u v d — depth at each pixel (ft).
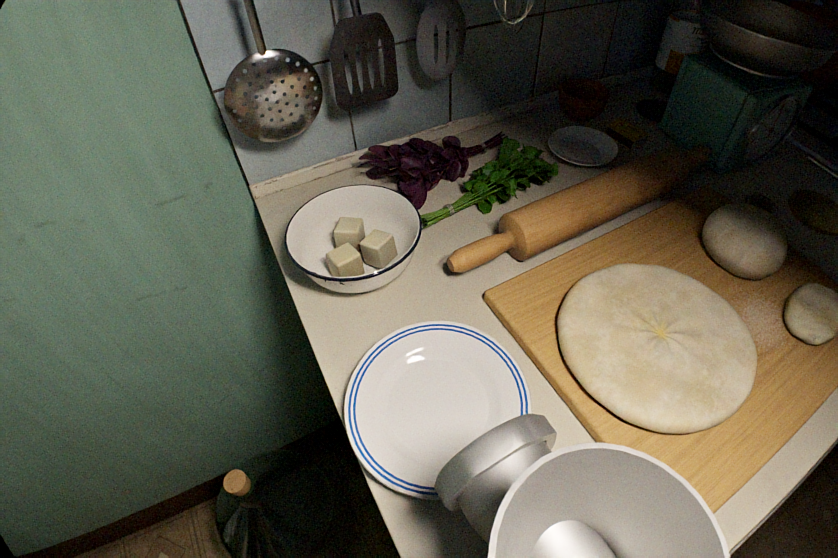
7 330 1.689
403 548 1.013
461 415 1.216
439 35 1.570
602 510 0.653
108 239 1.697
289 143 1.797
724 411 1.103
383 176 1.914
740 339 1.243
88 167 1.477
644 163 1.698
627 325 1.283
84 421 2.281
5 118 1.214
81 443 2.382
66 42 1.188
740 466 1.055
